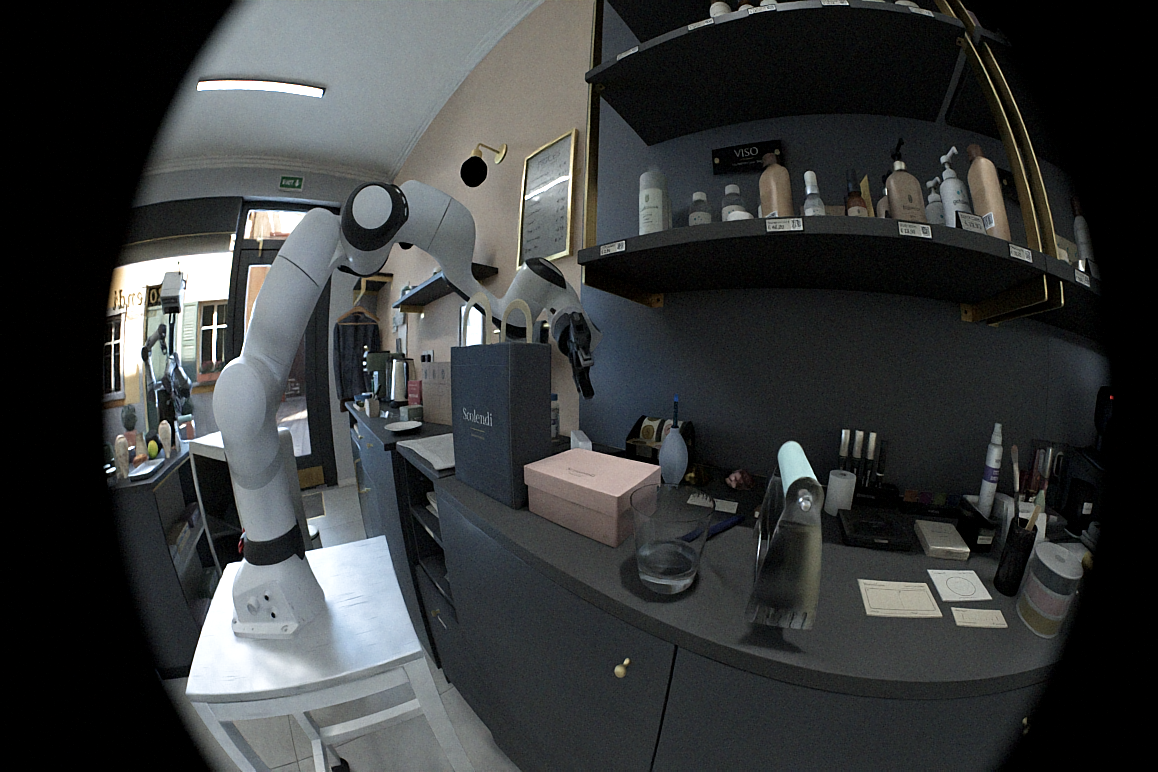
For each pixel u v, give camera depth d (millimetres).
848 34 204
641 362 762
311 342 2079
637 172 717
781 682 179
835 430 501
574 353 587
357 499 2197
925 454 376
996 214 121
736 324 614
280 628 224
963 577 161
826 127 421
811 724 157
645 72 436
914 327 379
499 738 586
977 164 126
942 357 343
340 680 226
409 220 425
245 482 215
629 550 364
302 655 217
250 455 219
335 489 2272
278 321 266
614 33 697
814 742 152
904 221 209
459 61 1277
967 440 308
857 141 385
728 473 628
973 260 167
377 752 477
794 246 336
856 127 377
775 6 228
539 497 439
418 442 765
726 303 622
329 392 2288
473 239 533
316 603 310
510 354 431
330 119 1247
